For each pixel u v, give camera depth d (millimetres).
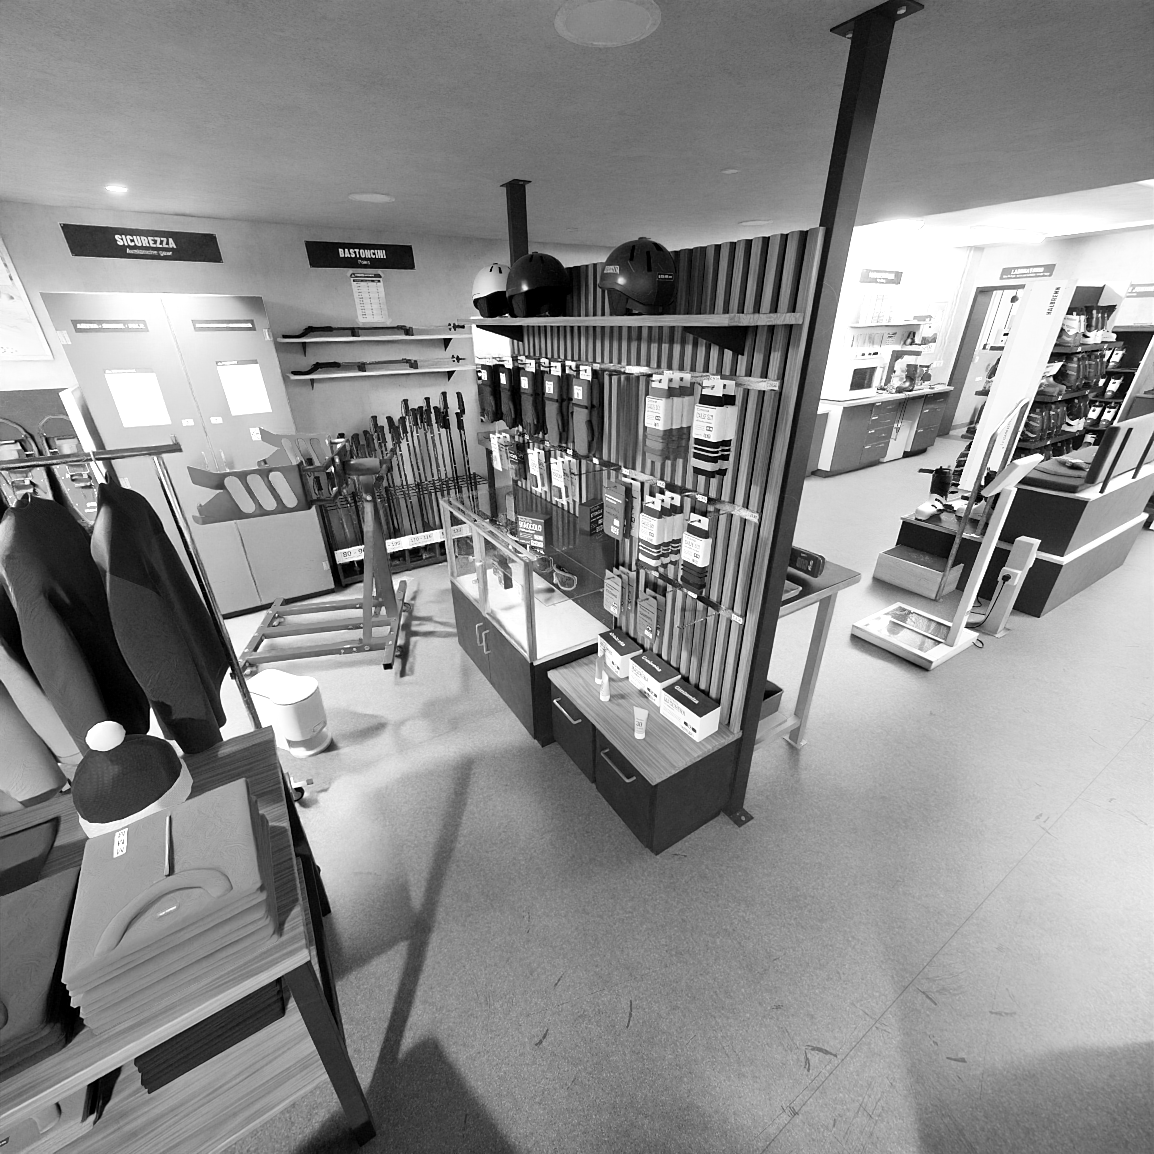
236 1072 1183
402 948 1704
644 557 1784
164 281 3119
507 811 2165
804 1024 1513
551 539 2118
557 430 2074
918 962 1654
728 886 1872
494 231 3643
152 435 2997
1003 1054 1454
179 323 2882
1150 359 6314
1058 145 1998
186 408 3031
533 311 2165
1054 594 3458
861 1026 1508
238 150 1890
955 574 3748
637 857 1975
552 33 1134
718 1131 1321
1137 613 3525
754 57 1254
